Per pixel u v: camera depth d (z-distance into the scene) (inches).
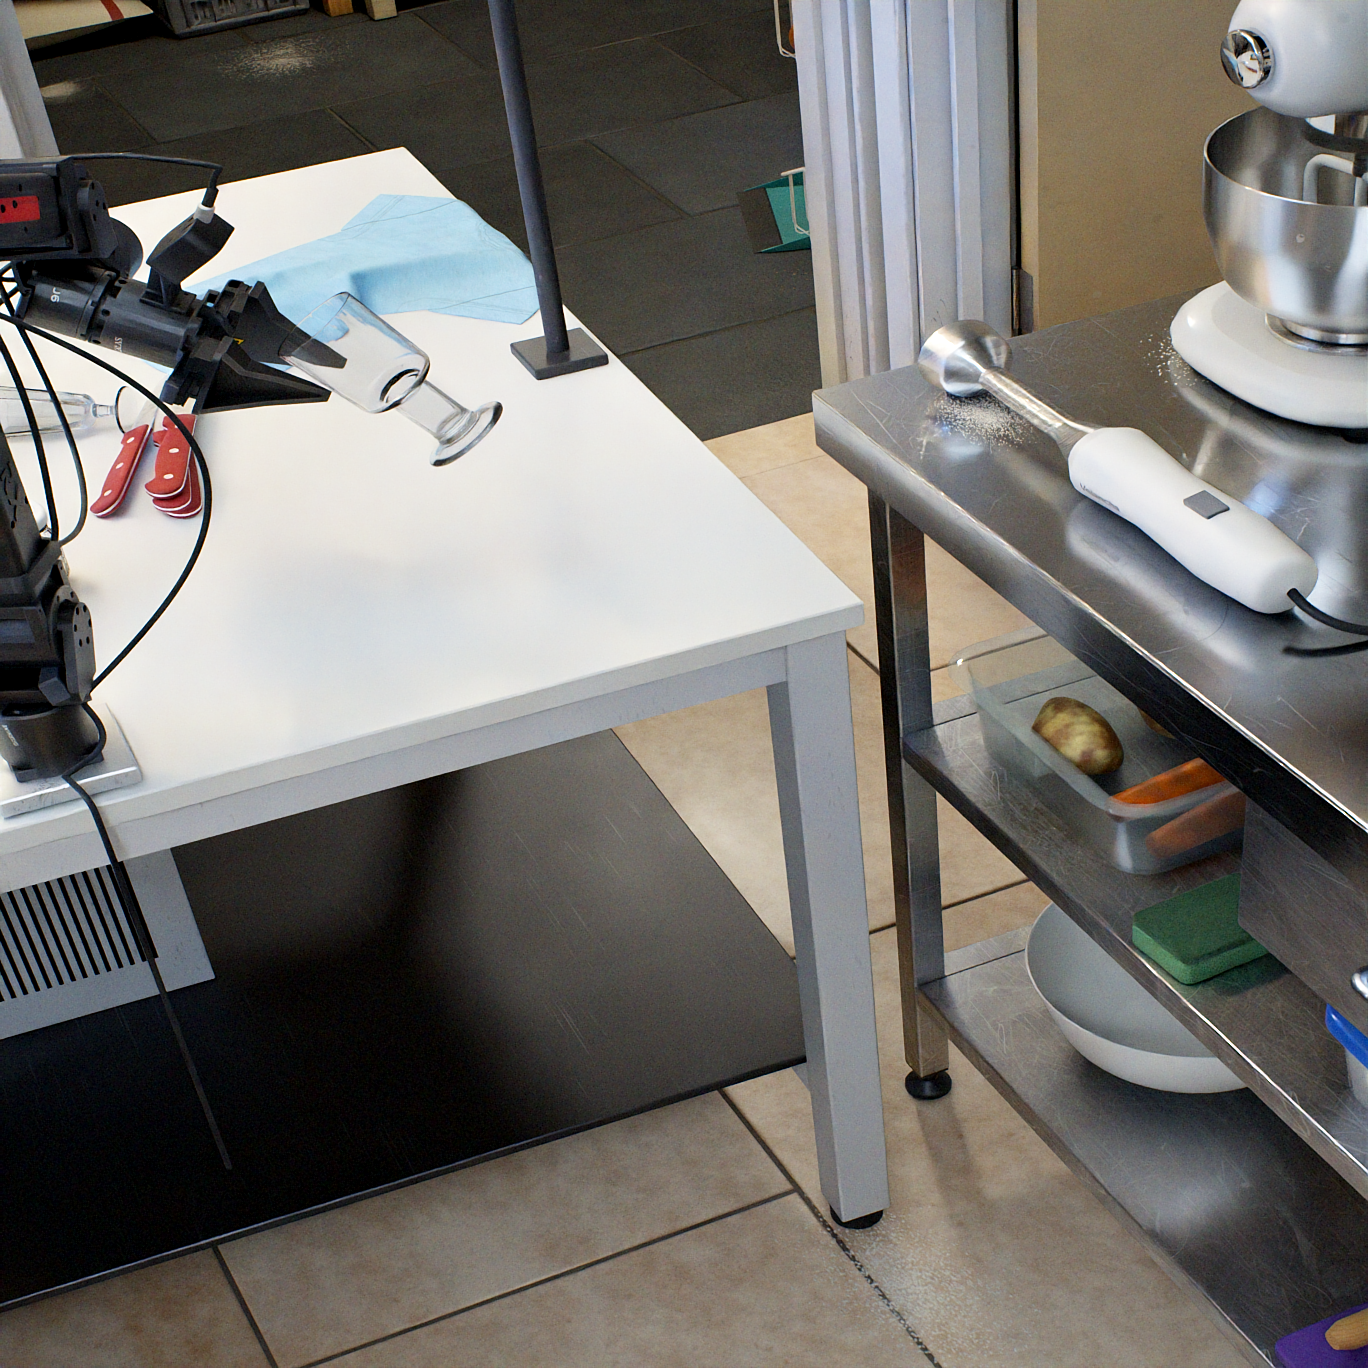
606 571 71.05
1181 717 59.87
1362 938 57.38
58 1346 86.98
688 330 146.00
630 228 158.17
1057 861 75.02
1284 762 56.38
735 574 70.42
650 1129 93.40
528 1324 86.25
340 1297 87.83
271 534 74.08
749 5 188.78
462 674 67.37
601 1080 83.72
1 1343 87.28
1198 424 68.88
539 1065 84.53
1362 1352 74.15
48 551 61.51
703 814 108.68
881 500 74.39
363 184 94.54
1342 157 70.85
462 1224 90.21
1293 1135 82.01
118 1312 88.04
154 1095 84.73
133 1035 87.26
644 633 68.33
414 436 78.30
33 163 63.58
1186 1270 77.73
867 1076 83.08
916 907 86.47
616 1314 86.33
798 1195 90.22
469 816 96.02
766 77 176.84
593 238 157.36
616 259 154.52
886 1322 85.17
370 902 92.24
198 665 68.67
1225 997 69.69
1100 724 77.28
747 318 146.70
